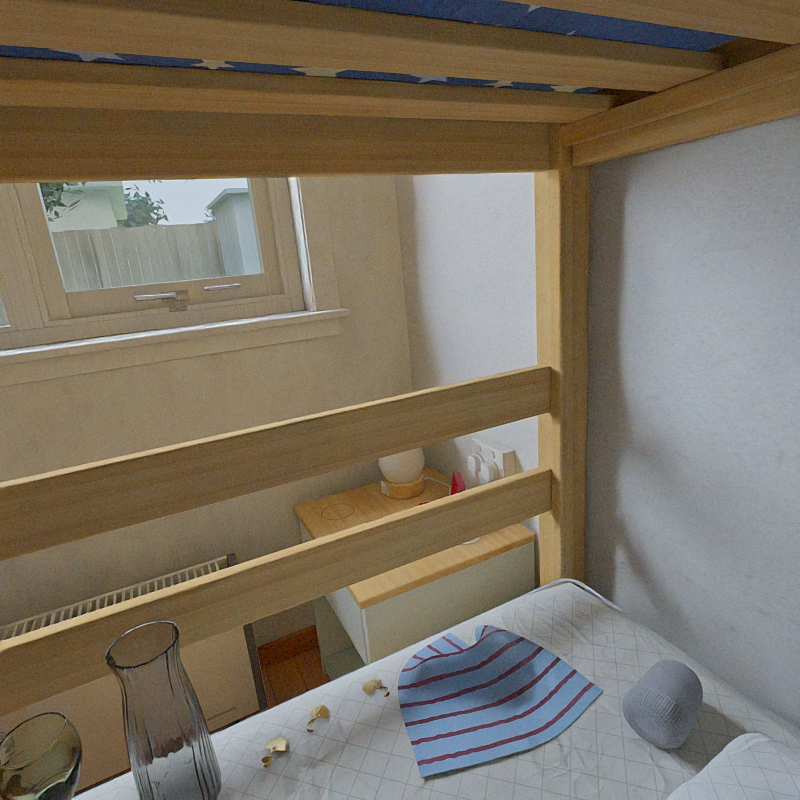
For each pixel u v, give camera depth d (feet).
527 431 3.409
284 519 4.521
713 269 2.106
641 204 2.338
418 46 1.282
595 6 1.147
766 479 2.084
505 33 1.349
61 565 3.795
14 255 3.480
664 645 2.363
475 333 3.722
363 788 1.847
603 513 2.937
